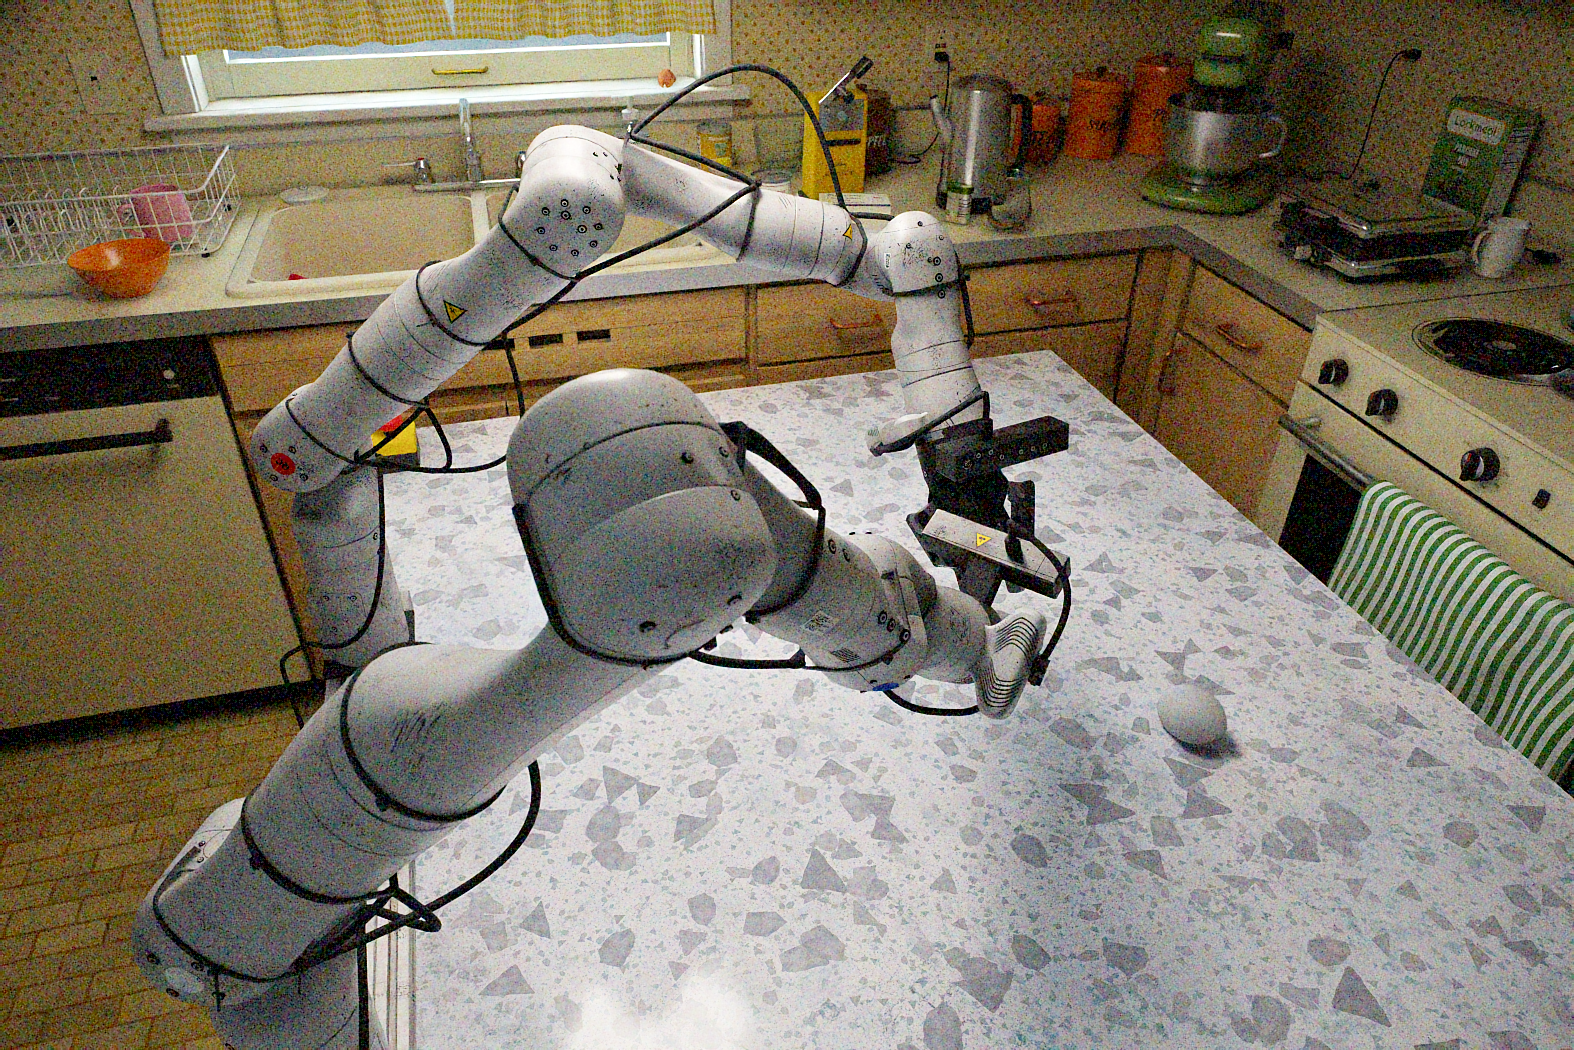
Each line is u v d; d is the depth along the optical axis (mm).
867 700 1279
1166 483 1692
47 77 2025
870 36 2375
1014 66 2496
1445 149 2104
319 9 2094
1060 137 2601
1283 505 1877
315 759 514
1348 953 1001
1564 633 1316
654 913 1032
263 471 1107
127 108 2085
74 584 1943
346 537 1172
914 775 1181
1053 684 1304
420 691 479
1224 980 977
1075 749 1215
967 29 2422
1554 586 1392
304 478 1103
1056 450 971
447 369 1029
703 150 2265
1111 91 2394
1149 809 1143
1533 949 1006
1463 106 2052
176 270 1861
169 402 1810
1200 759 1203
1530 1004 960
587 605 400
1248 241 2023
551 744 494
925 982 974
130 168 2125
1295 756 1208
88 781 2102
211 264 1886
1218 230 2074
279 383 1832
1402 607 1563
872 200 1997
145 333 1714
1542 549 1401
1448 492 1533
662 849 1095
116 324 1695
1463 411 1496
